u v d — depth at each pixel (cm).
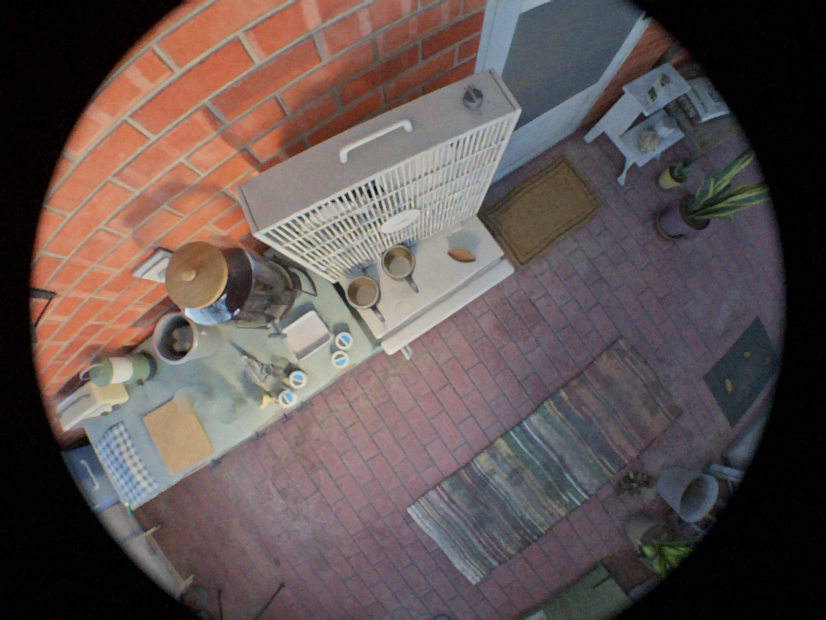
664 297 179.1
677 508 145.0
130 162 48.2
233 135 57.5
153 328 100.0
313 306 100.2
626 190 186.4
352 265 93.3
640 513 166.0
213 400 98.7
